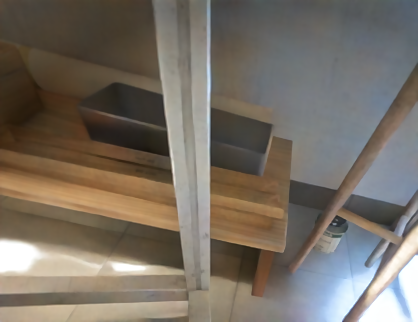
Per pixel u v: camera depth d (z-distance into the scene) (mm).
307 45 585
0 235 606
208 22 190
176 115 233
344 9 537
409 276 793
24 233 622
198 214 322
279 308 633
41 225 645
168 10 181
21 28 609
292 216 861
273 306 633
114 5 564
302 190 860
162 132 467
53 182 434
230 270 675
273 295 653
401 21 542
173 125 239
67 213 684
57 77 567
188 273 408
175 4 180
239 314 602
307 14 547
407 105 362
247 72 633
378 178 809
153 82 578
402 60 590
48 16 589
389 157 757
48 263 586
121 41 610
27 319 506
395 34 558
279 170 596
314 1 532
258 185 475
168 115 232
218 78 648
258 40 586
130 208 432
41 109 555
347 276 743
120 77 569
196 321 411
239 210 453
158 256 657
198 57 204
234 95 673
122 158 445
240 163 495
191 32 192
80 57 642
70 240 635
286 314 627
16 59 485
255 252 730
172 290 439
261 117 603
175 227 440
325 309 658
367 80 623
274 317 615
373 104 660
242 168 502
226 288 638
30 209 669
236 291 639
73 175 431
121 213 427
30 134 436
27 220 646
